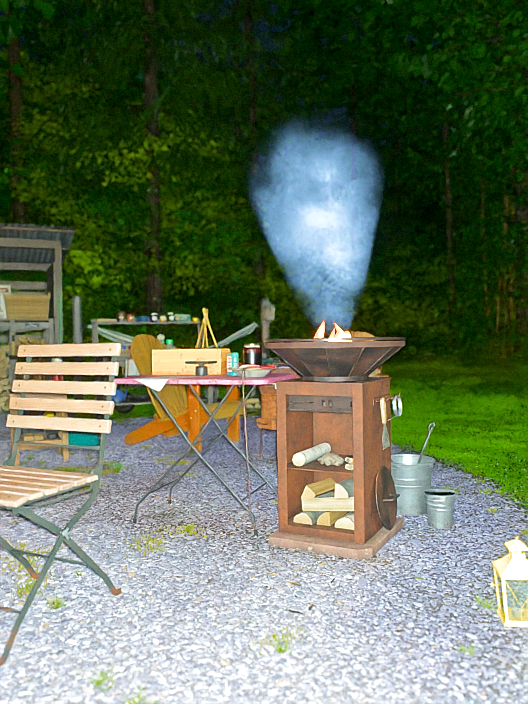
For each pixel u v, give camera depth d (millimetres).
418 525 2972
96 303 12822
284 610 2084
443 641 1849
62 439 4736
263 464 4546
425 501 3142
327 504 2778
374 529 2705
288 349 2648
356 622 1968
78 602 2146
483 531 2895
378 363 2750
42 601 2166
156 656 1771
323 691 1582
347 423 3031
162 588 2291
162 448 5254
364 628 1942
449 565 2443
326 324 19742
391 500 2722
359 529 2597
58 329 7810
